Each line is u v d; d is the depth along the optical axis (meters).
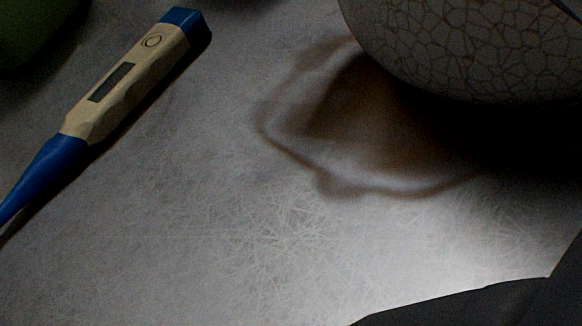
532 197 0.290
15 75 0.440
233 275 0.317
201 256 0.327
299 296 0.302
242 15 0.401
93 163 0.379
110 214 0.357
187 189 0.349
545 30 0.263
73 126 0.378
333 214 0.316
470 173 0.304
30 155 0.398
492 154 0.306
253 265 0.316
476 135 0.313
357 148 0.330
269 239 0.320
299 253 0.312
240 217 0.331
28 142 0.404
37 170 0.373
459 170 0.307
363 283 0.295
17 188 0.372
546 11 0.260
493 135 0.310
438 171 0.310
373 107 0.338
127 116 0.386
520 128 0.308
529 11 0.261
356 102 0.343
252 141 0.352
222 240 0.328
